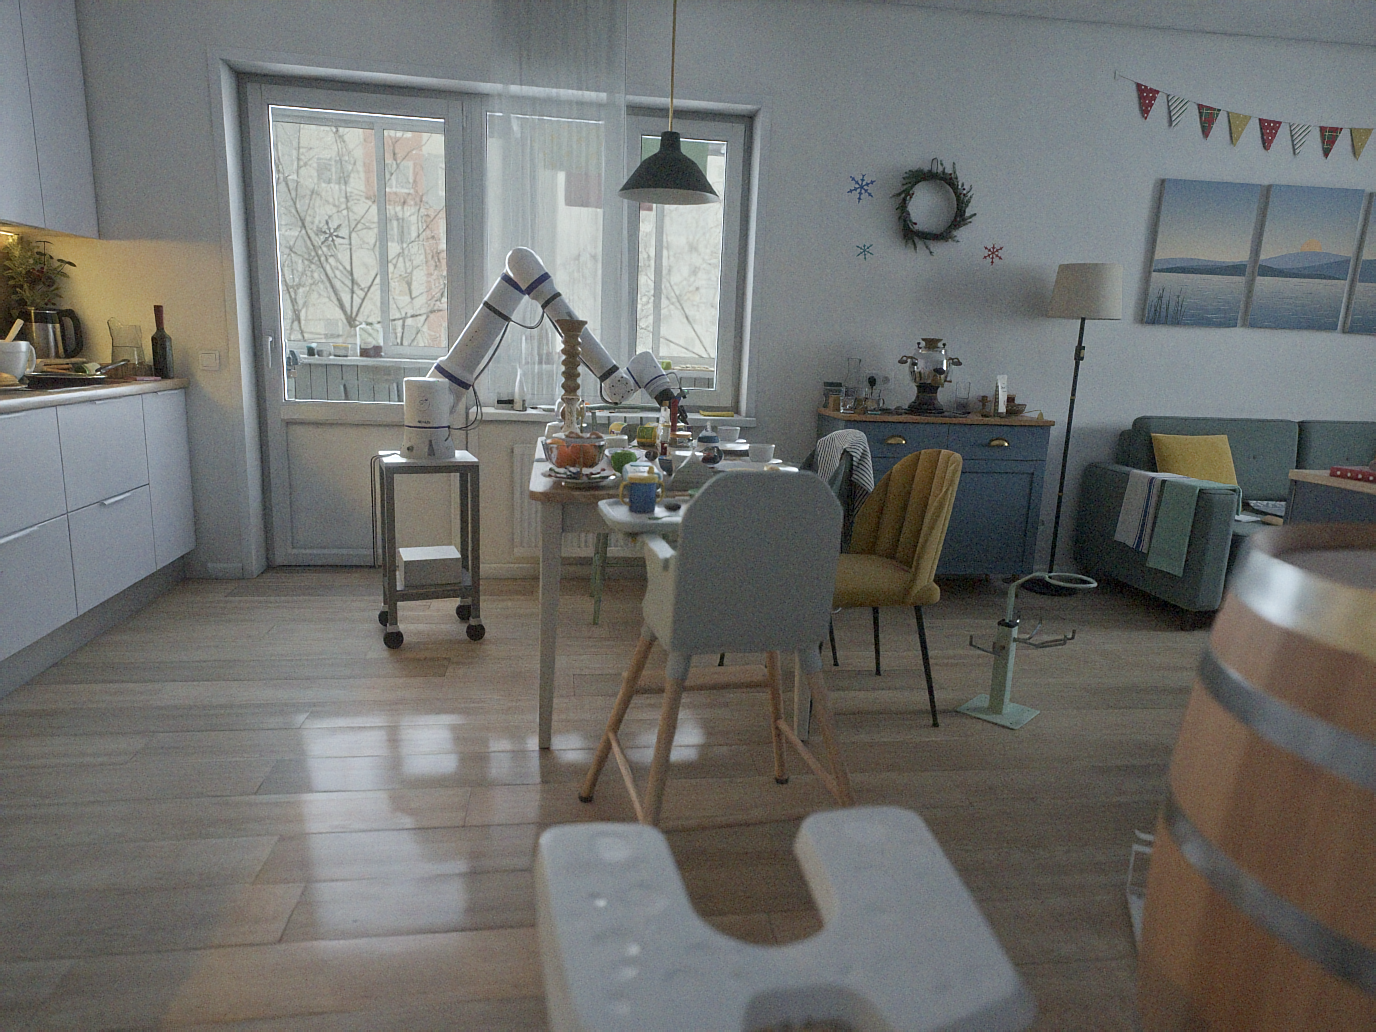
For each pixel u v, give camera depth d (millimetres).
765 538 1712
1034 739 2712
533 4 3756
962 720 2826
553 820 2148
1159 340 4475
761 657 3312
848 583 2657
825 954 945
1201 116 4264
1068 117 4180
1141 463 4356
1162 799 1122
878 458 3962
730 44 3900
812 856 1129
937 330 4298
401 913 1789
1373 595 828
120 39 3572
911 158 4113
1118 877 2018
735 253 4261
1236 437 4404
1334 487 2474
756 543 1711
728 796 2294
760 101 3962
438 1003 1557
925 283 4242
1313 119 4355
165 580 3819
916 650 3462
